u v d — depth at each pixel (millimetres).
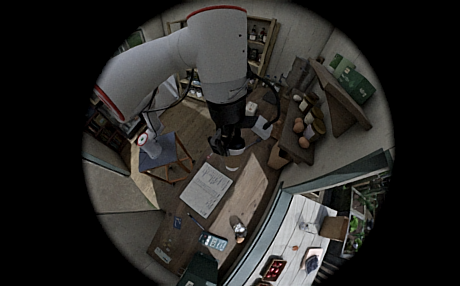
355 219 777
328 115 372
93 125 681
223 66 104
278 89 1111
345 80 169
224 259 413
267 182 686
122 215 417
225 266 385
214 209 569
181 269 319
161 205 1177
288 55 889
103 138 900
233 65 107
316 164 355
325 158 308
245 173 696
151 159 705
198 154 1637
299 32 566
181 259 360
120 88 52
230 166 335
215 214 555
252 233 521
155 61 76
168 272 275
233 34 70
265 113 964
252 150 775
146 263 237
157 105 1631
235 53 93
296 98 528
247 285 266
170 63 99
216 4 511
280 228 464
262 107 998
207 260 376
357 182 1309
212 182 631
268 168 731
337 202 1302
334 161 250
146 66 69
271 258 368
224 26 59
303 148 404
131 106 80
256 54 1030
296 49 766
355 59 170
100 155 650
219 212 565
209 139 206
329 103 209
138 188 1187
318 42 547
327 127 359
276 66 1115
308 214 507
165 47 77
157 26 742
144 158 694
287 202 541
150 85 93
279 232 452
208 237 456
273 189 668
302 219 492
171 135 830
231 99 152
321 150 356
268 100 1039
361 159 140
